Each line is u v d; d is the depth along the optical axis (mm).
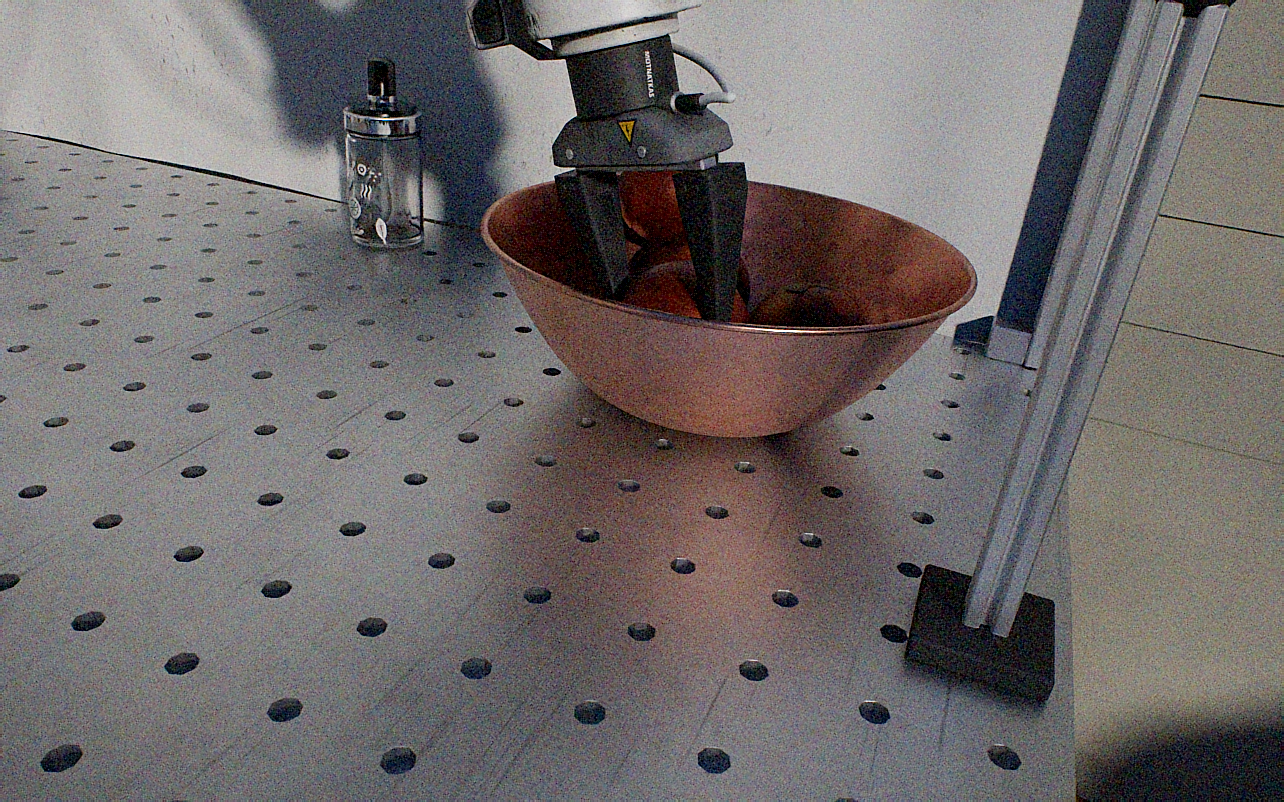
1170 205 970
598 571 425
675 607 407
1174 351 1030
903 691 371
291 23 868
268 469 478
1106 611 1189
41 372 551
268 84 910
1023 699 372
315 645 367
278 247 786
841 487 510
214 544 419
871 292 626
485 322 677
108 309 642
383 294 710
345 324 653
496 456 509
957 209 692
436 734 332
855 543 463
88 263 717
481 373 600
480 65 811
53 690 334
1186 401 1043
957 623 394
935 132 680
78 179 920
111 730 321
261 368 580
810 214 669
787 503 491
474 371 602
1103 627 1198
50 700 330
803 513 484
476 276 762
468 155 854
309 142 914
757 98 722
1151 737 1232
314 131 905
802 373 457
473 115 835
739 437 552
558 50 427
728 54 720
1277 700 1139
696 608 407
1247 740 1179
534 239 608
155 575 396
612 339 460
